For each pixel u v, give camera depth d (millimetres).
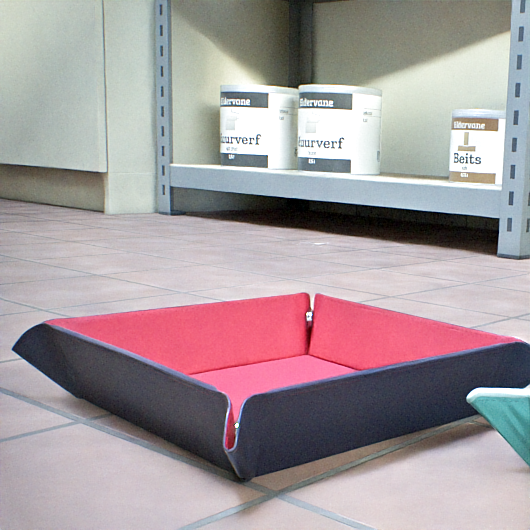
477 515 374
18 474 396
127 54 1707
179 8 1786
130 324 539
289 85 2016
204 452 419
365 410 436
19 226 1433
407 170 1903
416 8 1834
